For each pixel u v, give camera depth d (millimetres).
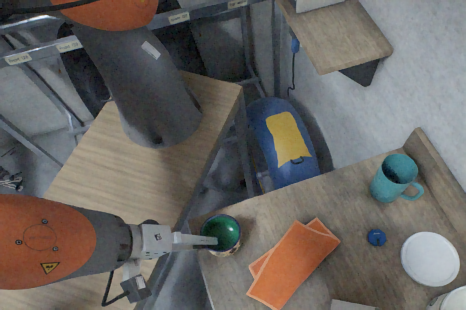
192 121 811
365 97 878
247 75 1990
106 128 838
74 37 984
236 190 1578
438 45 577
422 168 716
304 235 666
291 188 720
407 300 628
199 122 837
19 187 1741
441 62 585
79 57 1145
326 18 727
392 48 692
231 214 696
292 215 695
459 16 517
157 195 765
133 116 735
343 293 633
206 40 1716
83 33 586
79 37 597
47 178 1761
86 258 407
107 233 428
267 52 1620
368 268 652
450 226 686
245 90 1995
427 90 644
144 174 787
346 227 685
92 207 753
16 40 1386
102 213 446
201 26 1635
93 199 761
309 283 640
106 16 481
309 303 626
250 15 1678
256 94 1983
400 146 801
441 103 620
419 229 683
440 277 638
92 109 1218
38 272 363
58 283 687
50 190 770
